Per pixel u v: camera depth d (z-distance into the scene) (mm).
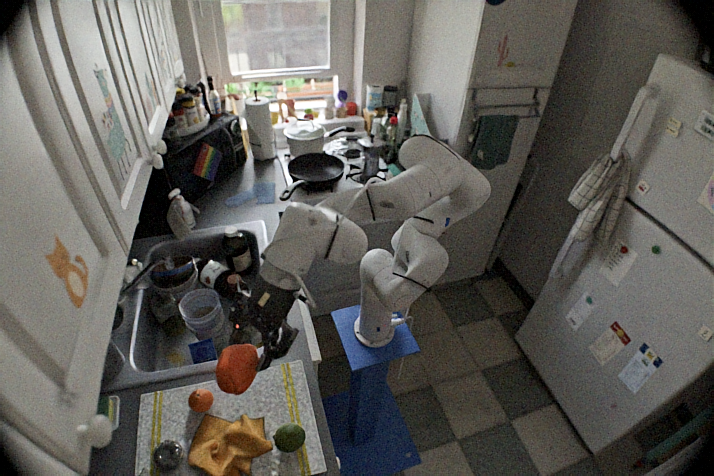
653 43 1200
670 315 1079
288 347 596
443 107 1631
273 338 602
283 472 741
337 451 1587
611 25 1356
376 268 867
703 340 964
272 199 1525
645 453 1454
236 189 1584
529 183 2033
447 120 1619
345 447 1602
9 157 312
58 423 321
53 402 322
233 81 1869
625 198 1219
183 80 1330
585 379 1492
